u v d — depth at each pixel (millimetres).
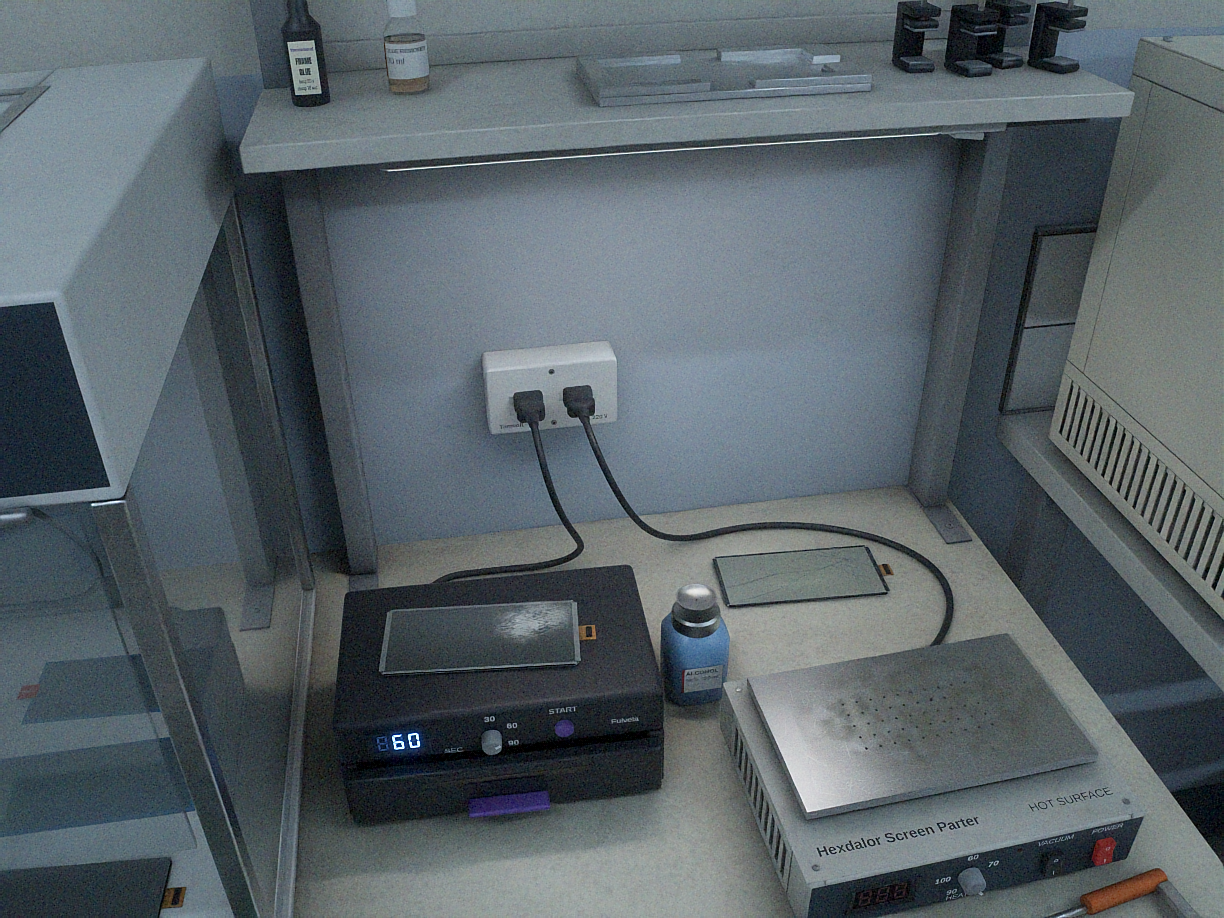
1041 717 777
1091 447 1047
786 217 979
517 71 818
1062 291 1060
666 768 842
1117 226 919
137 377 504
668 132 710
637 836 788
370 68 834
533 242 951
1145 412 909
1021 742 758
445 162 719
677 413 1073
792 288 1019
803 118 720
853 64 770
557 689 779
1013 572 1180
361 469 1008
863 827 718
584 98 747
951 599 994
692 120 708
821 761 749
